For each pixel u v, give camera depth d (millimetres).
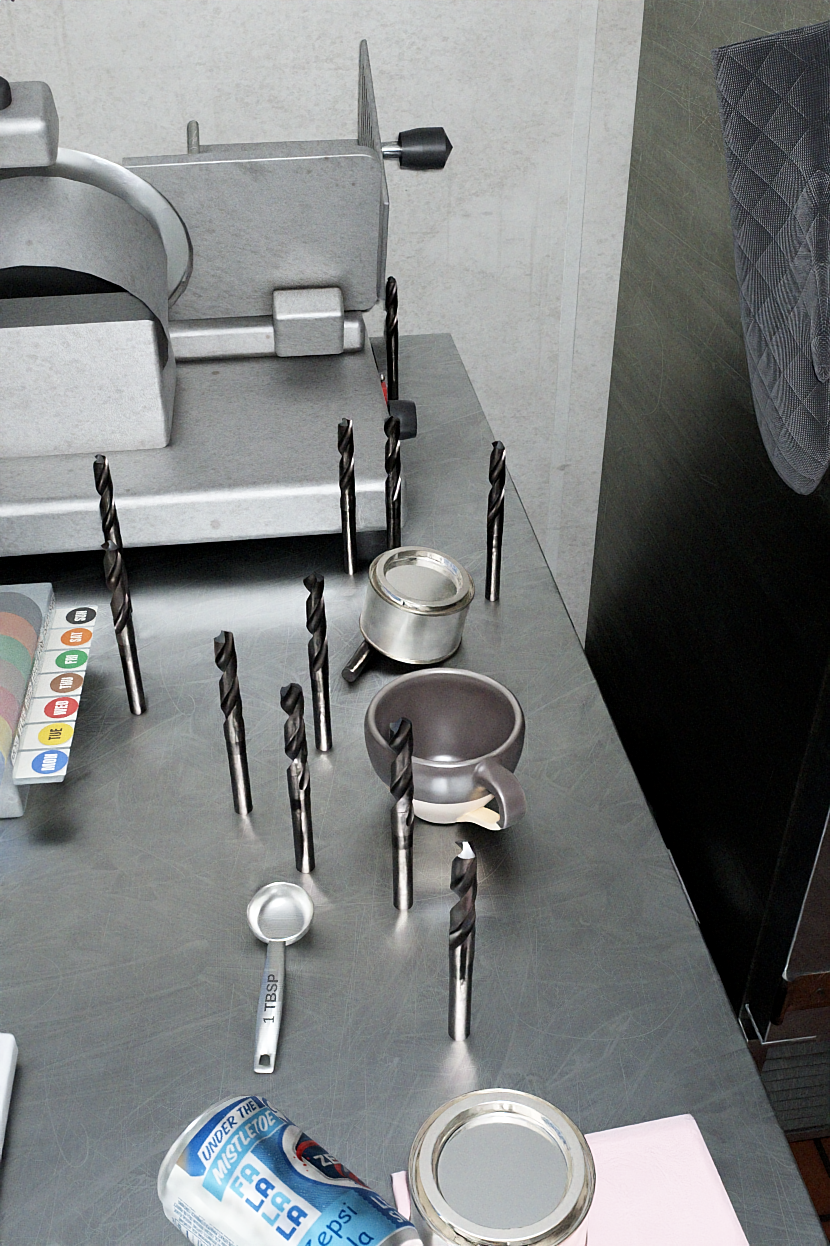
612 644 1723
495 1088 575
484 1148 551
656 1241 563
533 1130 558
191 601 1033
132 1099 631
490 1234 506
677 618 1422
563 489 1769
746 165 911
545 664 955
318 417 1162
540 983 695
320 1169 532
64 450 1098
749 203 926
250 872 769
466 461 1252
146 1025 671
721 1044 658
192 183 1024
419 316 1588
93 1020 674
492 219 1525
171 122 1409
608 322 1627
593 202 1529
